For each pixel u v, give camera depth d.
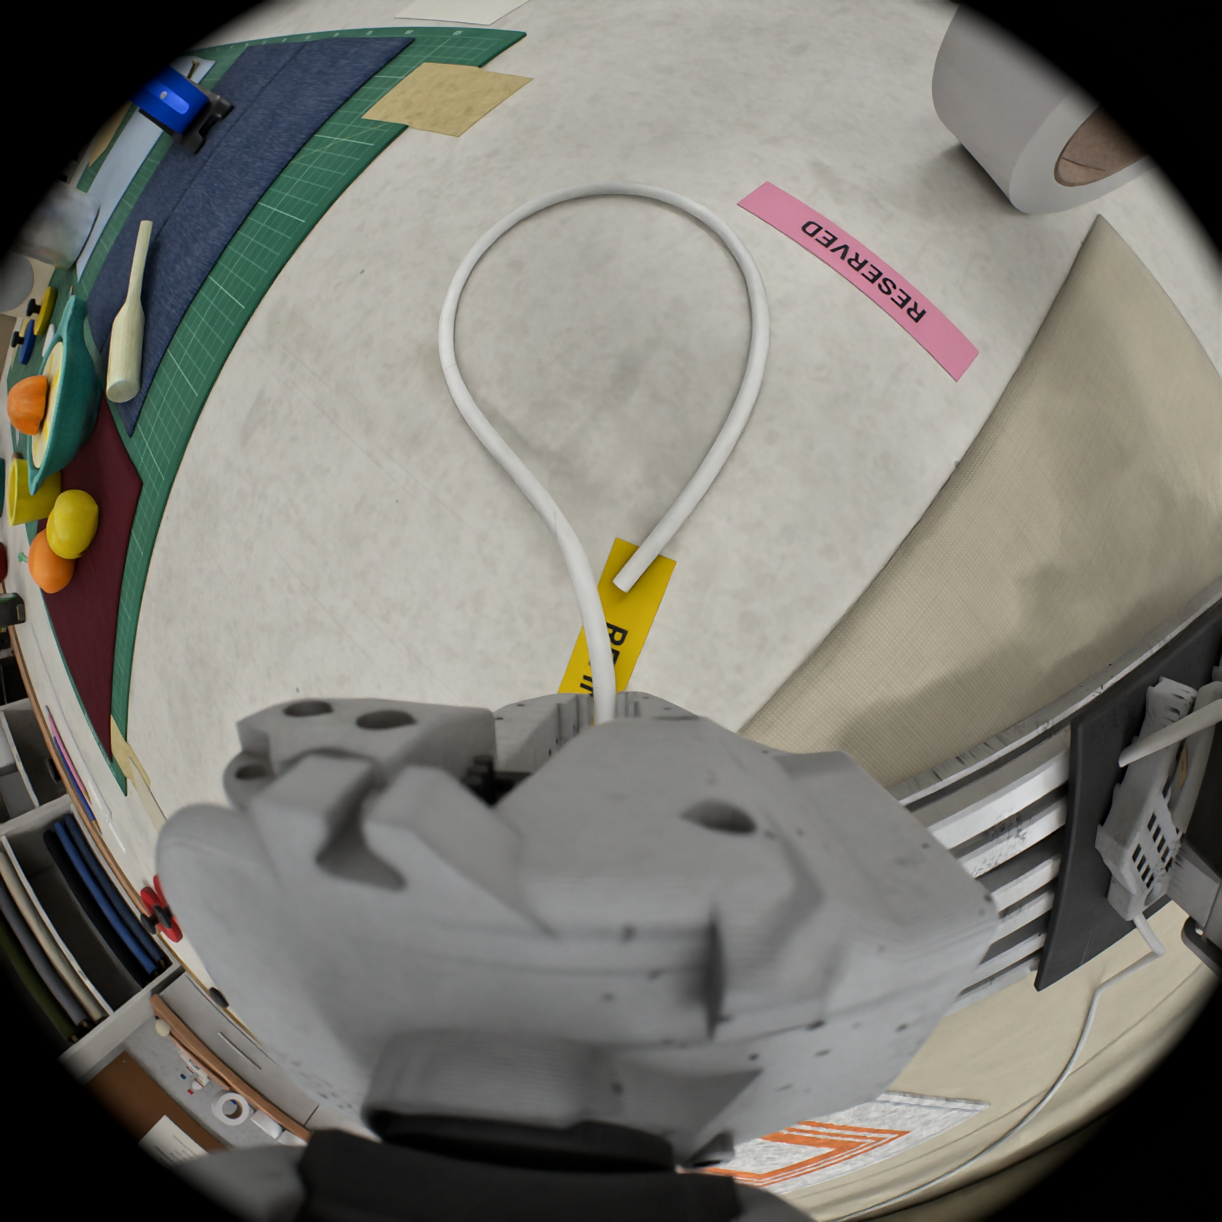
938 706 0.125
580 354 0.130
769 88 0.097
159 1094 0.489
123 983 0.693
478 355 0.135
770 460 0.126
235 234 0.142
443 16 0.103
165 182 0.146
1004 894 0.099
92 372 0.158
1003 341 0.103
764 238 0.114
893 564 0.123
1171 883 0.062
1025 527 0.112
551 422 0.135
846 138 0.097
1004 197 0.087
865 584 0.126
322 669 0.163
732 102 0.102
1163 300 0.073
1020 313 0.099
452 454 0.142
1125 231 0.071
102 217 0.169
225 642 0.174
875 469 0.121
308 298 0.143
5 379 0.276
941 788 0.117
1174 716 0.063
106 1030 0.434
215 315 0.150
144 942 0.742
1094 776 0.084
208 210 0.142
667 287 0.123
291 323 0.146
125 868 0.286
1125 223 0.070
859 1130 0.160
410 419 0.142
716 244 0.117
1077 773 0.086
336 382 0.145
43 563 0.166
